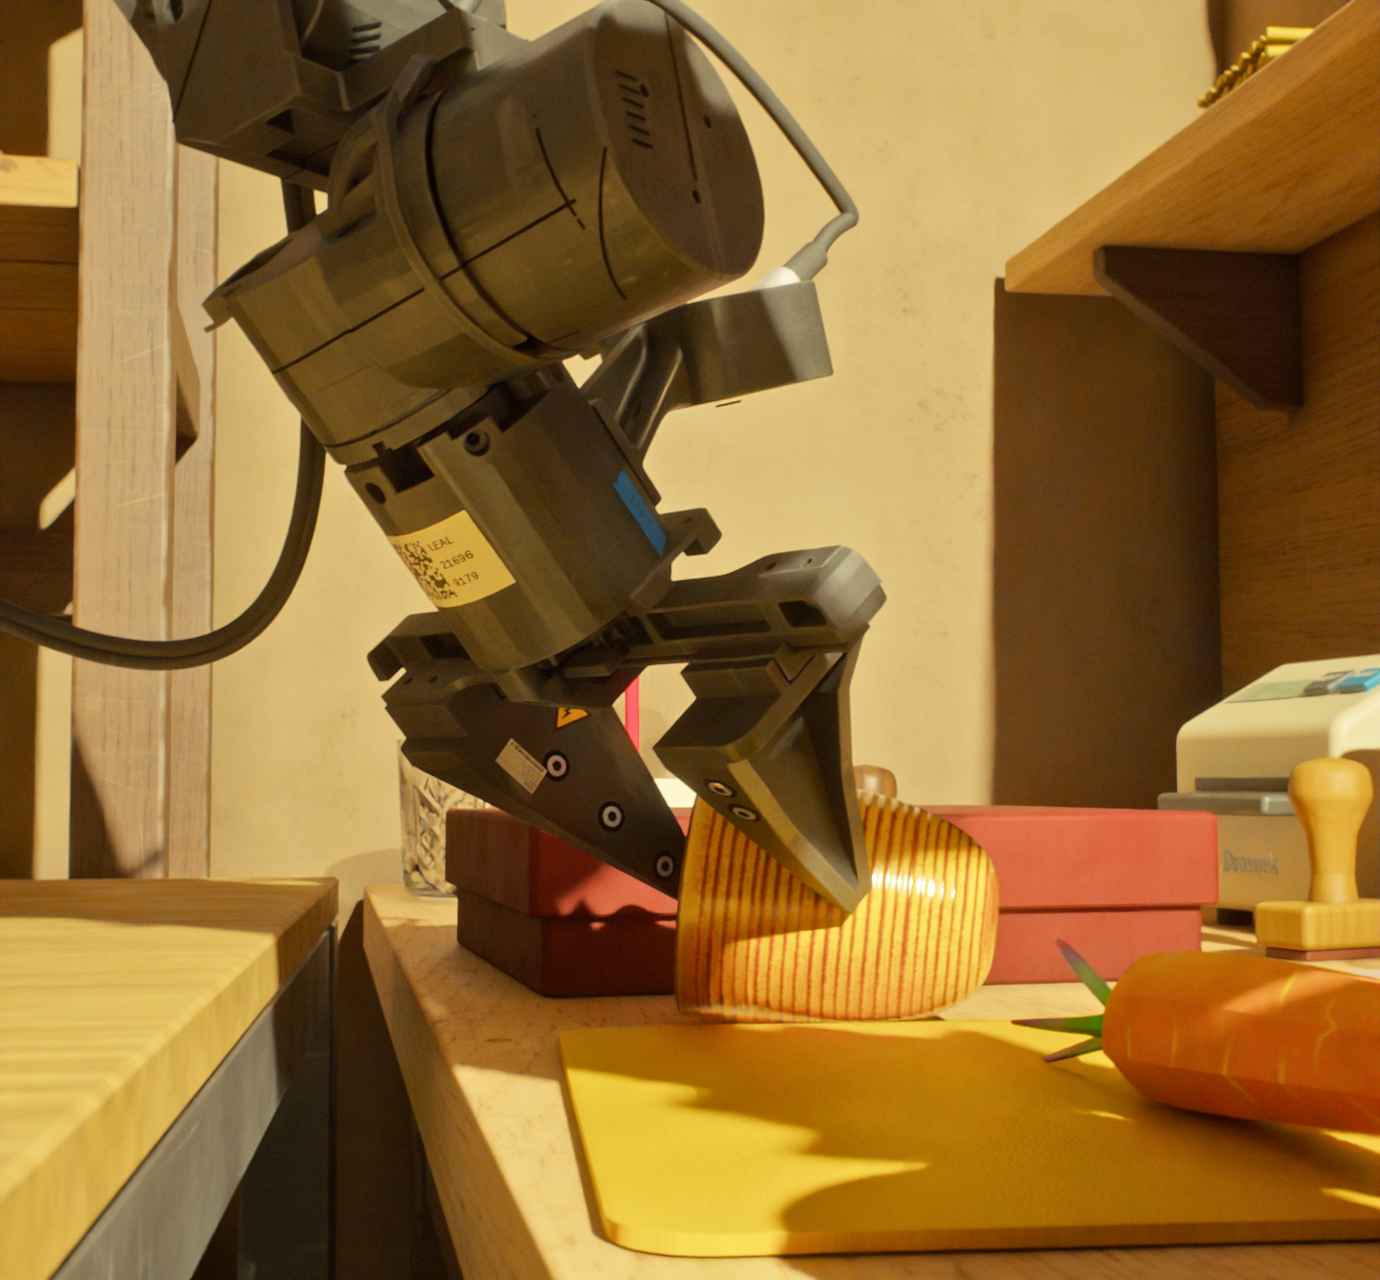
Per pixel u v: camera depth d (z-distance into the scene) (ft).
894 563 4.567
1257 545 4.442
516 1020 1.833
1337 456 4.098
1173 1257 0.915
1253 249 4.223
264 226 4.370
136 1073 0.909
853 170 4.616
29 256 3.221
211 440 4.168
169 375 2.952
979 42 4.693
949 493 4.602
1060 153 4.709
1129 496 4.679
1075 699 4.620
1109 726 4.630
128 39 2.971
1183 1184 1.023
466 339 1.399
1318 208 3.921
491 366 1.430
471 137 1.346
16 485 4.239
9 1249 0.643
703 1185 1.025
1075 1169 1.063
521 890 2.059
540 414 1.494
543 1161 1.152
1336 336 4.106
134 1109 0.903
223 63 1.450
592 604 1.529
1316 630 4.177
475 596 1.527
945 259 4.640
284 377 1.481
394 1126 4.283
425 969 2.335
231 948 1.520
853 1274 0.886
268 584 1.693
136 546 2.922
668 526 1.619
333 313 1.426
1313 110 3.346
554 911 2.006
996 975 2.123
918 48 4.665
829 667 1.487
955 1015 1.858
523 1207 1.036
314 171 1.561
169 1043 1.018
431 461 1.473
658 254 1.325
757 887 1.674
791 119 1.788
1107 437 4.679
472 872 2.432
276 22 1.423
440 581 1.535
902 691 4.549
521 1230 1.020
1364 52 3.080
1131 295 4.190
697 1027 1.682
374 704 4.338
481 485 1.482
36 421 4.256
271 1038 1.696
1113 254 4.185
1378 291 3.945
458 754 1.699
